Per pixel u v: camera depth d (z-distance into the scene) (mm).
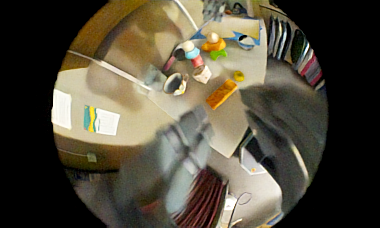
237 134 209
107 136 339
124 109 400
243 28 235
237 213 471
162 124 743
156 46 353
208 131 91
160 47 376
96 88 201
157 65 438
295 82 451
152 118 619
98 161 273
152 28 252
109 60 196
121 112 389
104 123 303
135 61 319
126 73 302
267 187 451
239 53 246
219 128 240
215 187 615
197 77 266
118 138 421
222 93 243
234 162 863
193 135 62
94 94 201
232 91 232
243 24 235
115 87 299
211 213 274
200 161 59
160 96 411
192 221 183
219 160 968
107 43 128
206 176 779
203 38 369
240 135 204
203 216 235
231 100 238
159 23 252
